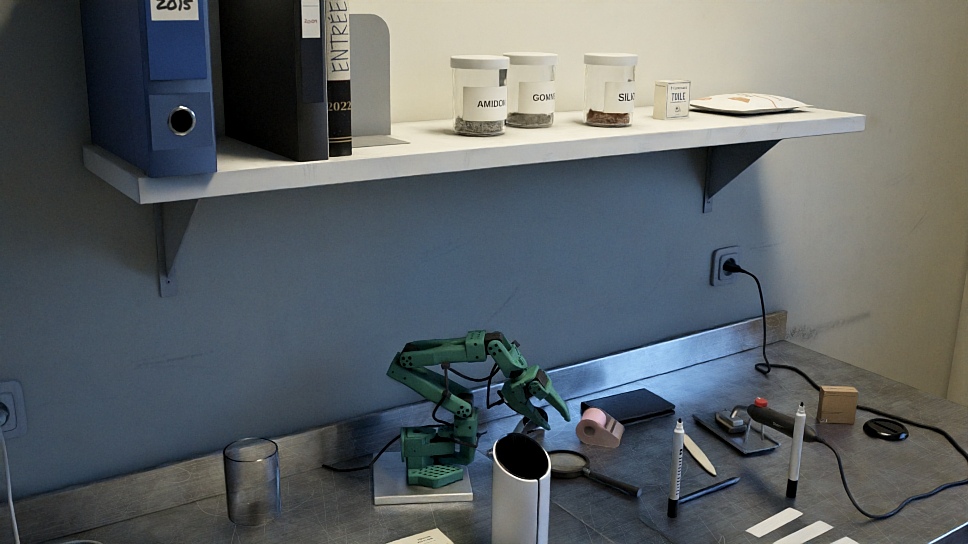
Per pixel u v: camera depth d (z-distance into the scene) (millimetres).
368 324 1580
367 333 1583
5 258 1241
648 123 1560
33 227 1252
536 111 1461
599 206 1805
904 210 2388
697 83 1874
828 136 2145
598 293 1857
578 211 1779
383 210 1545
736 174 1892
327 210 1489
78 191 1274
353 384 1591
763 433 1688
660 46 1797
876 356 2472
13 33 1184
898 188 2350
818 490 1516
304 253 1484
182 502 1441
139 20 995
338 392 1578
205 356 1432
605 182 1800
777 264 2148
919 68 2284
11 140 1212
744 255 2076
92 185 1282
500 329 1740
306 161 1154
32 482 1329
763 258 2115
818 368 2023
